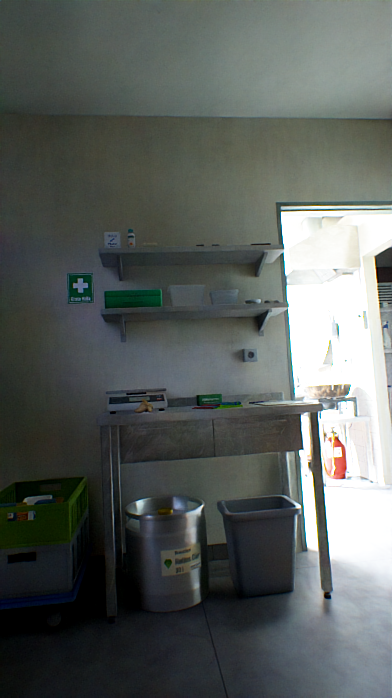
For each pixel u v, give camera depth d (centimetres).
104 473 192.7
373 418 418.2
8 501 226.3
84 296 257.2
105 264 255.1
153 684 146.5
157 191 268.9
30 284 254.9
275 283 270.7
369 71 245.0
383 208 288.1
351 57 233.7
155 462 251.8
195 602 199.1
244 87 252.4
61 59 223.8
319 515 200.7
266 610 190.6
